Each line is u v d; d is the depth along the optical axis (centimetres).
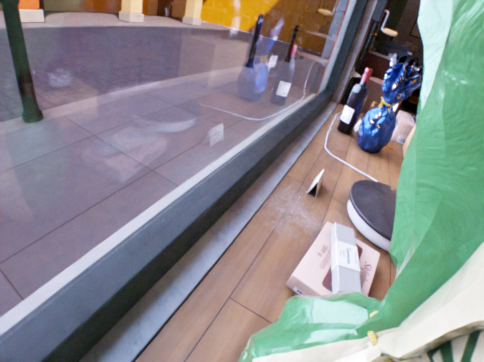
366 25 128.1
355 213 58.4
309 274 40.6
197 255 43.6
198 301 36.5
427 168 10.1
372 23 144.4
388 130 91.8
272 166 73.3
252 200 59.1
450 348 8.8
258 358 17.9
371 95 227.4
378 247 54.2
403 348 9.7
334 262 41.9
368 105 232.5
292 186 67.1
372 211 56.5
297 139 92.9
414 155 14.6
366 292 39.4
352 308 16.9
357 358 13.7
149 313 33.3
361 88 98.4
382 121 90.0
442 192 9.5
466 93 7.4
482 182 8.1
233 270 42.5
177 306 35.2
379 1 119.7
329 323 17.0
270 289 40.8
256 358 18.0
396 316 12.5
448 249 9.8
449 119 8.3
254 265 44.3
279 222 54.8
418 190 11.0
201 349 30.8
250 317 36.1
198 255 43.6
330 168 80.2
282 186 66.2
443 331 7.7
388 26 352.2
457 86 7.6
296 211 59.0
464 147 8.2
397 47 246.4
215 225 50.3
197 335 32.3
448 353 8.8
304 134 98.5
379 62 253.8
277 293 40.4
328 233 49.8
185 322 33.4
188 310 35.0
